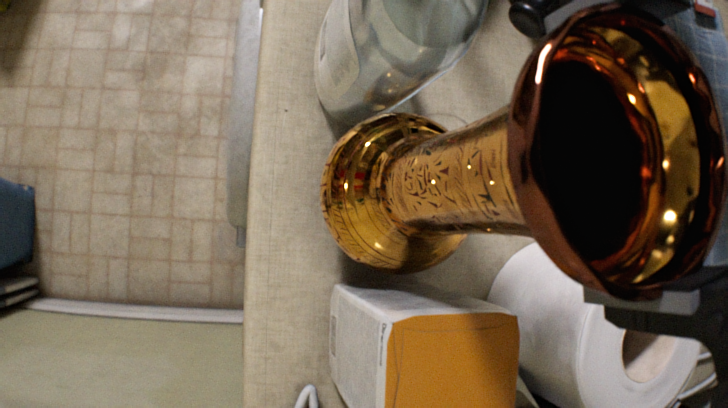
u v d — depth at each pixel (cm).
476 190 13.7
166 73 113.7
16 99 103.3
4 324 75.2
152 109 112.5
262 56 28.3
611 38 10.9
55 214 105.0
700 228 10.7
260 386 27.0
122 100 110.7
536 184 8.9
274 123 28.1
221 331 95.5
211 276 113.9
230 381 64.5
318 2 29.2
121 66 110.9
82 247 106.3
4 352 59.3
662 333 10.1
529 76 9.1
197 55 115.9
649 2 9.8
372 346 19.3
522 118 9.1
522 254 30.7
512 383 18.8
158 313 102.3
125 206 109.6
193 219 113.6
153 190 111.6
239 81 54.1
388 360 17.6
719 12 39.3
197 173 114.5
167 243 111.7
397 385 17.6
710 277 9.2
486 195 13.2
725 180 10.5
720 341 8.0
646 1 9.8
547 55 9.1
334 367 26.3
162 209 111.9
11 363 55.5
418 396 17.7
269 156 27.9
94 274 106.7
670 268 10.4
